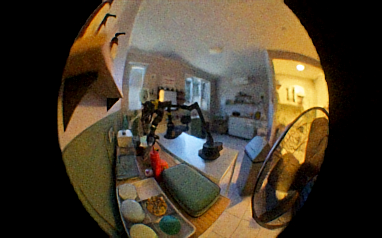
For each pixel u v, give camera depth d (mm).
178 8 735
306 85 941
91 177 80
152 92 2247
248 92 3272
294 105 1639
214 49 1872
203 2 613
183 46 1897
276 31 557
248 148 1019
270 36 791
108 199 120
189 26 1192
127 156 540
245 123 3076
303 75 936
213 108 4573
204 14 870
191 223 162
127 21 370
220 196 306
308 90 879
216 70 3428
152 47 1766
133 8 287
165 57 2385
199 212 198
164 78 2527
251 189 803
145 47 1688
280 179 563
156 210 193
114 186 266
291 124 120
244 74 3267
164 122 2202
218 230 409
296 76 1344
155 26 1068
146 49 1790
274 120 1372
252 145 980
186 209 214
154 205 213
